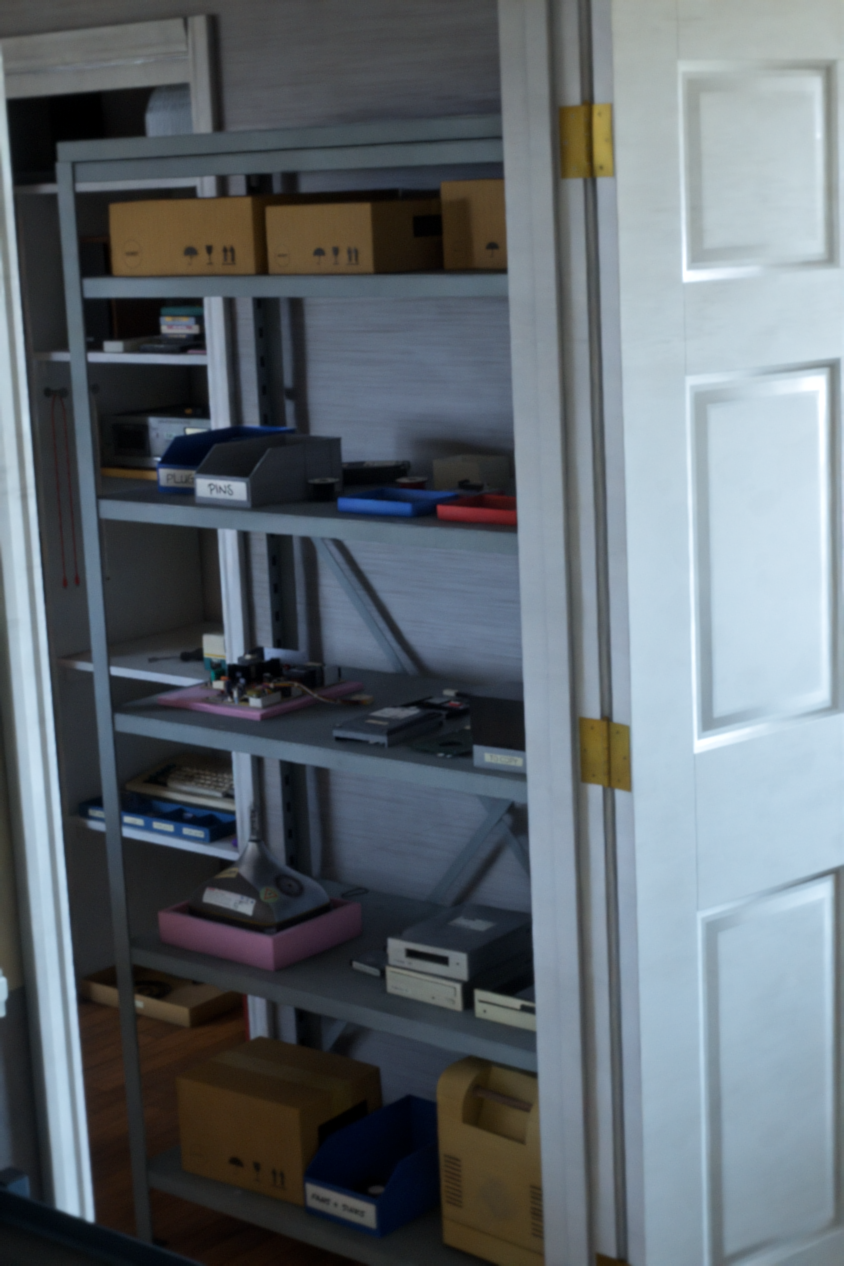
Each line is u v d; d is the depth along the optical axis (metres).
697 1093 3.091
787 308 3.006
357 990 3.522
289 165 3.237
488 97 3.580
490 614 3.768
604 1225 3.118
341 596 3.977
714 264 2.923
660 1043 3.033
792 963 3.183
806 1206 3.271
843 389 3.094
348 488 3.615
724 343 2.941
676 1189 3.090
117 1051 4.789
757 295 2.967
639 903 2.974
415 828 3.963
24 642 2.184
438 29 3.619
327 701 3.648
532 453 2.958
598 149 2.802
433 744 3.365
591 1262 3.142
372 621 3.907
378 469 3.653
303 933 3.666
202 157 3.344
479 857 3.880
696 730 3.009
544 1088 3.143
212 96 3.943
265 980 3.584
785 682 3.099
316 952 3.694
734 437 2.977
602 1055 3.066
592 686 2.964
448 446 3.761
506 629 3.752
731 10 2.874
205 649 4.751
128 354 4.662
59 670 4.993
